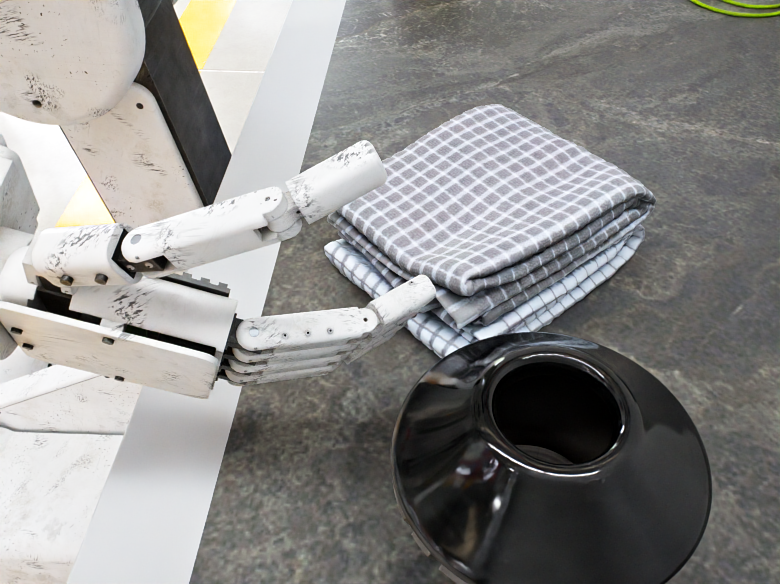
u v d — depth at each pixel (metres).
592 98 0.657
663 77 0.682
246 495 0.385
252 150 0.607
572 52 0.717
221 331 0.268
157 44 0.606
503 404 0.376
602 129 0.623
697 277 0.496
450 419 0.306
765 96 0.657
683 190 0.563
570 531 0.272
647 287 0.490
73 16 0.491
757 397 0.426
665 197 0.557
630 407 0.293
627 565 0.273
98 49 0.509
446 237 0.439
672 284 0.492
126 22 0.501
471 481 0.286
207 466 0.398
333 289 0.491
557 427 0.375
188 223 0.220
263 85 0.680
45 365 1.031
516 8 0.786
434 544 0.288
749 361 0.445
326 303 0.482
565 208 0.435
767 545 0.363
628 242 0.496
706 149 0.601
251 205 0.216
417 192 0.465
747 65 0.696
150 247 0.220
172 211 0.687
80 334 0.264
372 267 0.473
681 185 0.567
